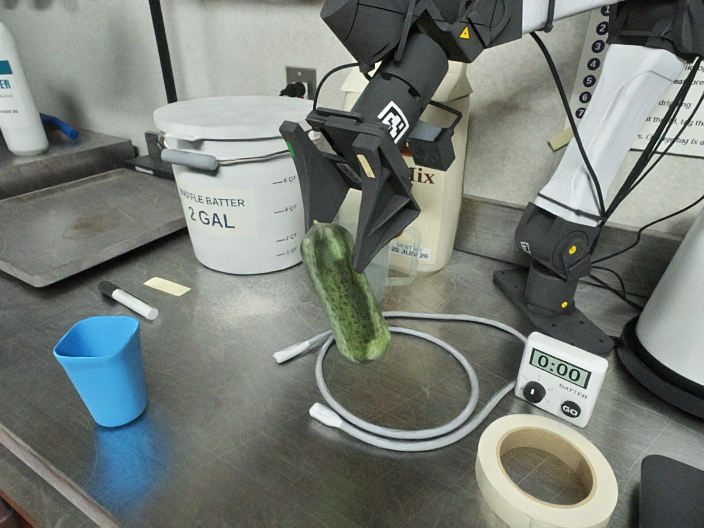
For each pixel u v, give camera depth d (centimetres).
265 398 50.7
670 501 38.4
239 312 64.9
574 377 45.4
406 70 39.9
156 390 51.8
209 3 92.2
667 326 50.7
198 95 104.1
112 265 76.7
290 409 49.3
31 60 133.5
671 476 40.4
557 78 49.0
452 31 38.4
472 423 46.8
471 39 39.3
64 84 129.8
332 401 49.3
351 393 51.4
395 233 41.4
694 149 60.0
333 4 37.8
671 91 58.8
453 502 40.3
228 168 64.4
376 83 40.2
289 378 53.5
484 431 43.9
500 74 69.0
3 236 82.3
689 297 48.3
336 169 44.5
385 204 40.2
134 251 81.2
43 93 137.3
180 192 71.6
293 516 39.1
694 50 48.4
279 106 74.6
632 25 51.1
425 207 67.6
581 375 44.8
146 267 76.2
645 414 49.3
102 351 48.4
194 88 103.9
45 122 120.1
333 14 36.7
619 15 52.2
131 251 81.1
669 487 39.5
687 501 38.5
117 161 116.1
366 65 40.0
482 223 77.8
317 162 42.0
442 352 57.7
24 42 131.6
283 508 39.7
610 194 67.8
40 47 128.6
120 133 125.5
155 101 112.7
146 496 40.7
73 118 134.5
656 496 38.8
